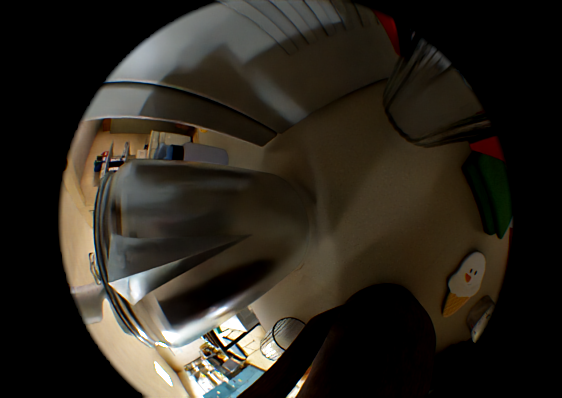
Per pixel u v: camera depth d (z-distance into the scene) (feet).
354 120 0.413
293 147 0.560
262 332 5.674
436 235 0.307
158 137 4.862
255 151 0.667
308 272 0.598
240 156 0.726
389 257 0.416
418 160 0.317
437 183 0.287
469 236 0.204
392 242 0.408
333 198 0.507
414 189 0.344
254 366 7.488
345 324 0.262
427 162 0.297
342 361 0.188
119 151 3.498
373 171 0.417
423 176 0.317
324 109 0.462
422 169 0.314
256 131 0.458
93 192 2.033
